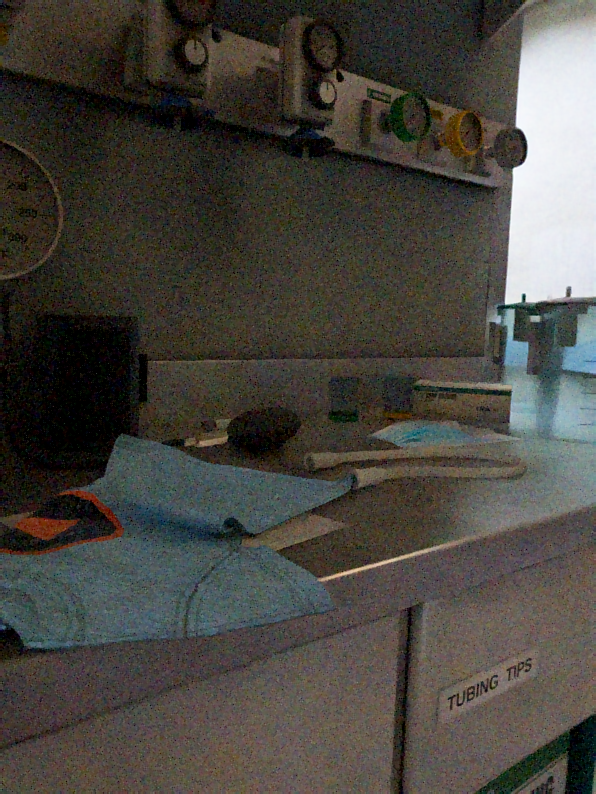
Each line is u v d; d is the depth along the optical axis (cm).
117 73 76.1
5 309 67.9
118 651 28.9
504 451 74.1
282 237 94.7
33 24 70.1
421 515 48.3
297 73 80.4
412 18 105.1
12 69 69.4
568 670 55.0
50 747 28.4
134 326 69.9
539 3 348.3
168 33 69.7
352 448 73.0
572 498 54.5
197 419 88.1
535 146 354.1
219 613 31.3
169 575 34.8
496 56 118.3
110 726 30.0
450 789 46.7
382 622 40.3
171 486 52.8
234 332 91.6
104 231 79.0
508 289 371.4
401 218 108.6
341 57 82.1
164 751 31.9
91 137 76.9
